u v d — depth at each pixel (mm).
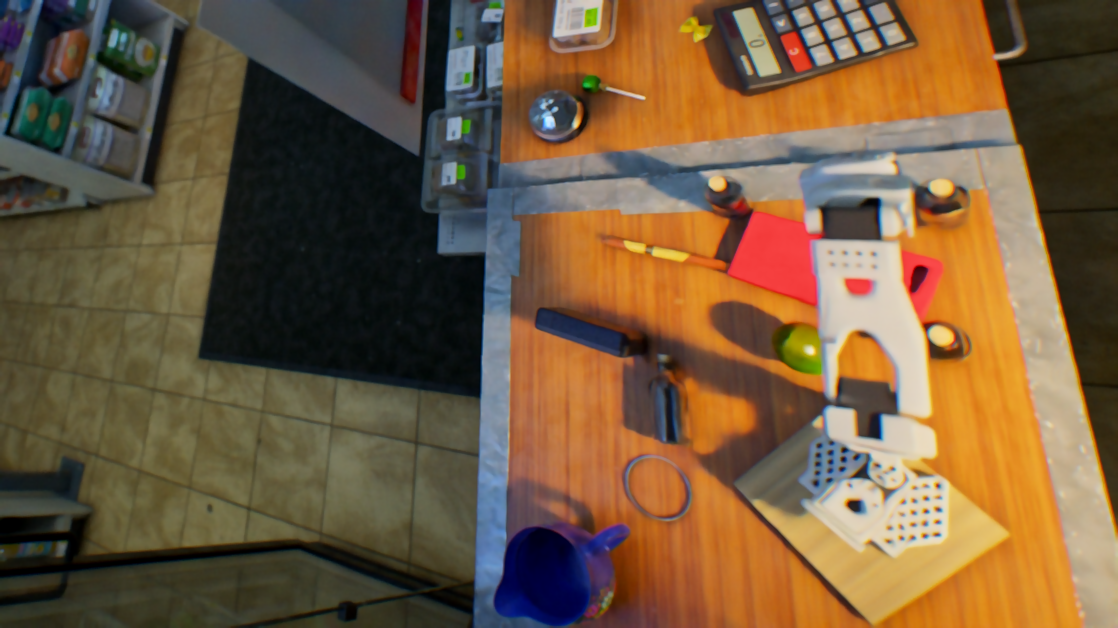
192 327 2723
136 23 3581
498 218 1048
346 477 2031
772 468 720
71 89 3090
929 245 708
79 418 3032
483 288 1930
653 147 948
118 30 3224
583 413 877
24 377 3466
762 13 896
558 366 917
